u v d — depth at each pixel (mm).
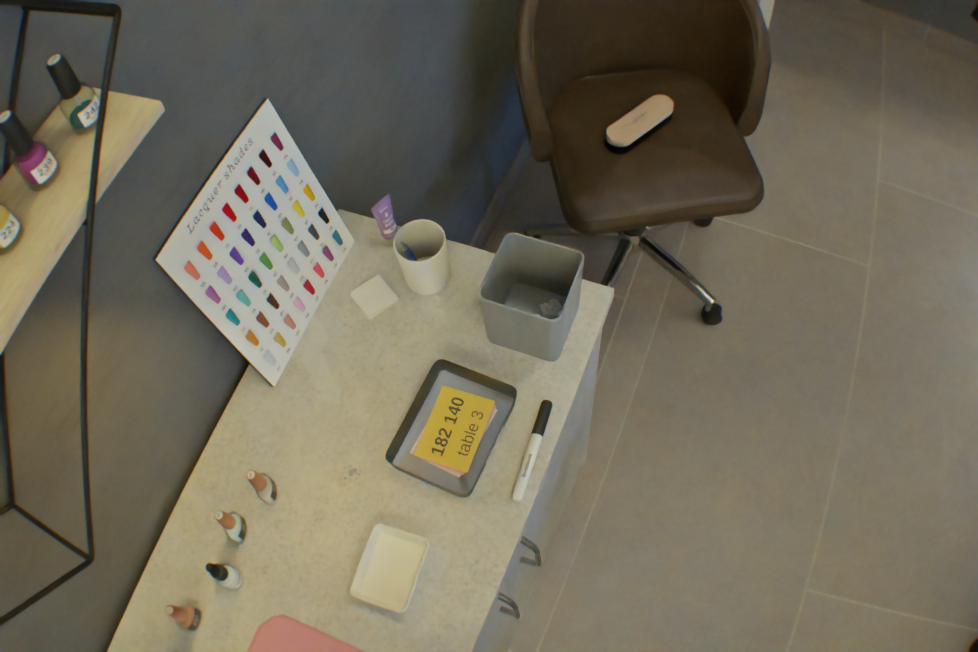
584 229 1495
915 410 1741
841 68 2361
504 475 981
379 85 1243
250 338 996
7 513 673
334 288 1142
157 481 947
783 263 1986
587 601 1590
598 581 1611
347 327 1107
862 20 2490
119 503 873
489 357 1068
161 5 704
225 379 1057
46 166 541
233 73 866
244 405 1054
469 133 1730
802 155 2172
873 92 2300
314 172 1133
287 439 1024
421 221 1083
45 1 426
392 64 1262
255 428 1035
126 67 689
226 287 944
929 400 1750
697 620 1545
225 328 954
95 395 787
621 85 1645
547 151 1574
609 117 1588
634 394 1831
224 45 830
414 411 1019
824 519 1631
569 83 1664
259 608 905
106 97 520
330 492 983
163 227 832
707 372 1845
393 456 997
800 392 1797
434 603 901
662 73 1667
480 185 1920
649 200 1487
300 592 915
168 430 948
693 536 1644
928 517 1598
